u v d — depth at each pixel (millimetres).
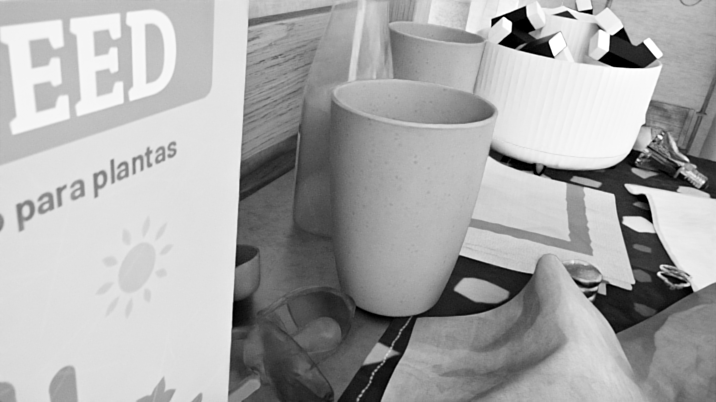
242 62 157
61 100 107
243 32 154
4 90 96
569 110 509
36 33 99
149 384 160
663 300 387
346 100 328
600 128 517
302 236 400
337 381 282
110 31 113
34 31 98
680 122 2878
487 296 363
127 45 118
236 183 172
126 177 128
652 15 2795
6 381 114
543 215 471
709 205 548
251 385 252
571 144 522
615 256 424
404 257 302
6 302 109
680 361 294
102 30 111
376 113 347
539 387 237
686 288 405
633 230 479
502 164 540
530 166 580
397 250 300
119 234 132
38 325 117
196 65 140
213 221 167
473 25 1768
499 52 526
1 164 100
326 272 364
